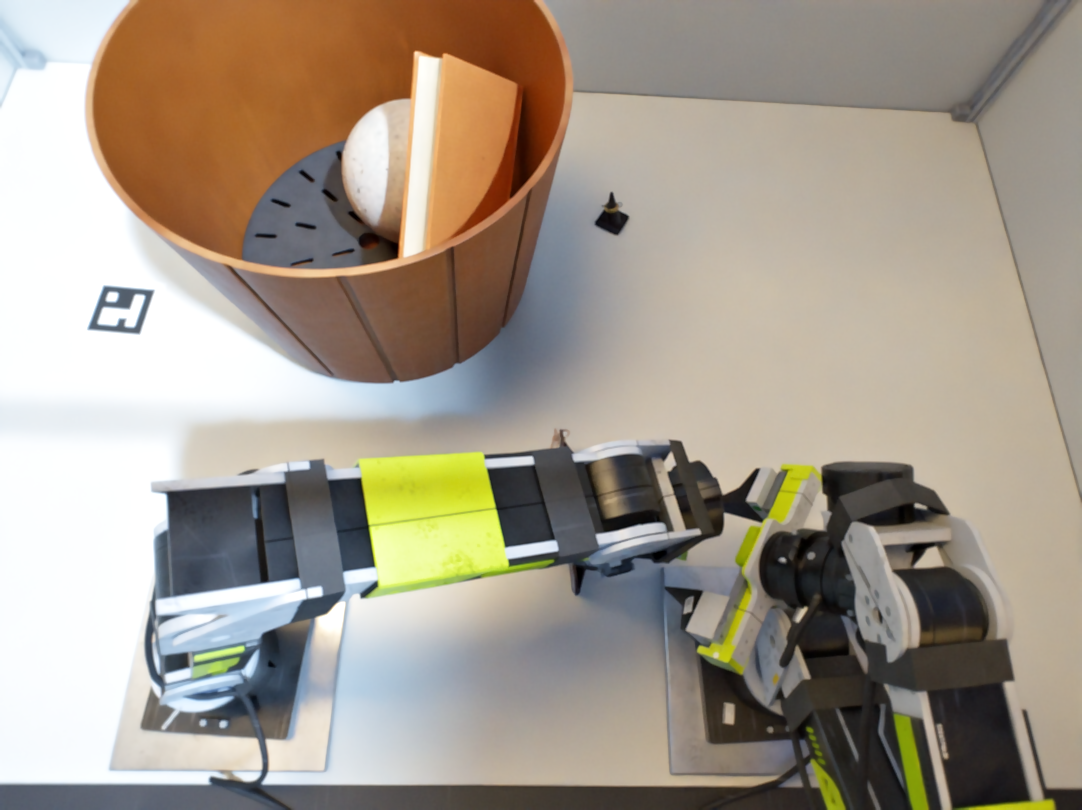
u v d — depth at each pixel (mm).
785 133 1026
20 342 830
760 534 562
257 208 805
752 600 551
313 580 325
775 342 892
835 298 923
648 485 457
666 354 876
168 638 352
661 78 1010
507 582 758
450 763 689
